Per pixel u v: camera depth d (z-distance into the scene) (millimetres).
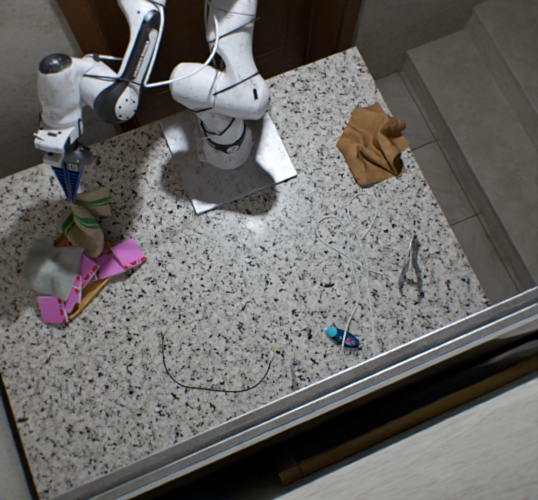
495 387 794
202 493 1148
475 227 2709
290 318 1700
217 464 1846
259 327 1693
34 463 1598
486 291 2634
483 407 695
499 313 750
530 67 2534
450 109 2670
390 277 1732
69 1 1620
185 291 1718
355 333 1690
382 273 1735
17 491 1550
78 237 1712
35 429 1620
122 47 2232
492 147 2625
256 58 2679
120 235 1760
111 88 1280
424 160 2791
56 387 1648
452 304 1713
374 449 743
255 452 1631
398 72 2910
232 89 1434
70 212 1751
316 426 1592
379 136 1768
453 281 1730
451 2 2504
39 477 1589
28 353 1671
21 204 1782
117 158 1821
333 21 2344
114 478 692
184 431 1621
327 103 1872
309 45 2717
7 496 1485
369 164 1809
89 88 1305
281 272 1734
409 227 1771
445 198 2743
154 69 2453
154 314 1701
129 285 1722
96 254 1679
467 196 2748
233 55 1402
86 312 1701
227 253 1748
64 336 1684
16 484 1561
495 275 2653
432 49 2747
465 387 804
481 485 389
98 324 1693
